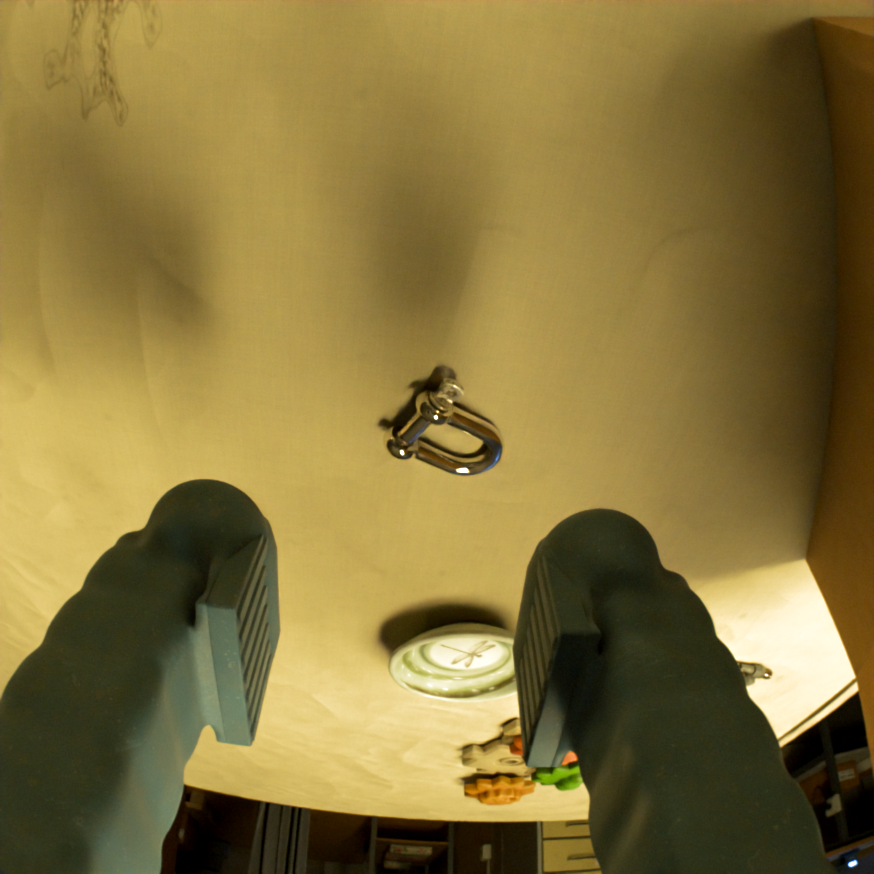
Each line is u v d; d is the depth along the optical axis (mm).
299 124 186
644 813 73
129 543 128
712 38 155
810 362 238
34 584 388
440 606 365
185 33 161
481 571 340
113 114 179
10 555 365
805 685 467
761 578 345
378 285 227
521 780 574
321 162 195
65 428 280
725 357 240
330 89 178
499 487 295
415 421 256
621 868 73
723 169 187
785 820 62
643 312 229
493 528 315
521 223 208
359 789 654
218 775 671
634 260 214
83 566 362
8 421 279
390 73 174
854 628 261
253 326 240
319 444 281
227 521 127
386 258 219
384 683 440
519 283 224
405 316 235
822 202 189
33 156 186
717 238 205
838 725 2889
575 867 1990
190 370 255
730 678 97
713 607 366
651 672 99
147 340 245
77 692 79
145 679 88
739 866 57
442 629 351
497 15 159
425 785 629
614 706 99
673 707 90
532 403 261
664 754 80
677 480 288
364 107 182
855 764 2490
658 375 248
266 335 243
